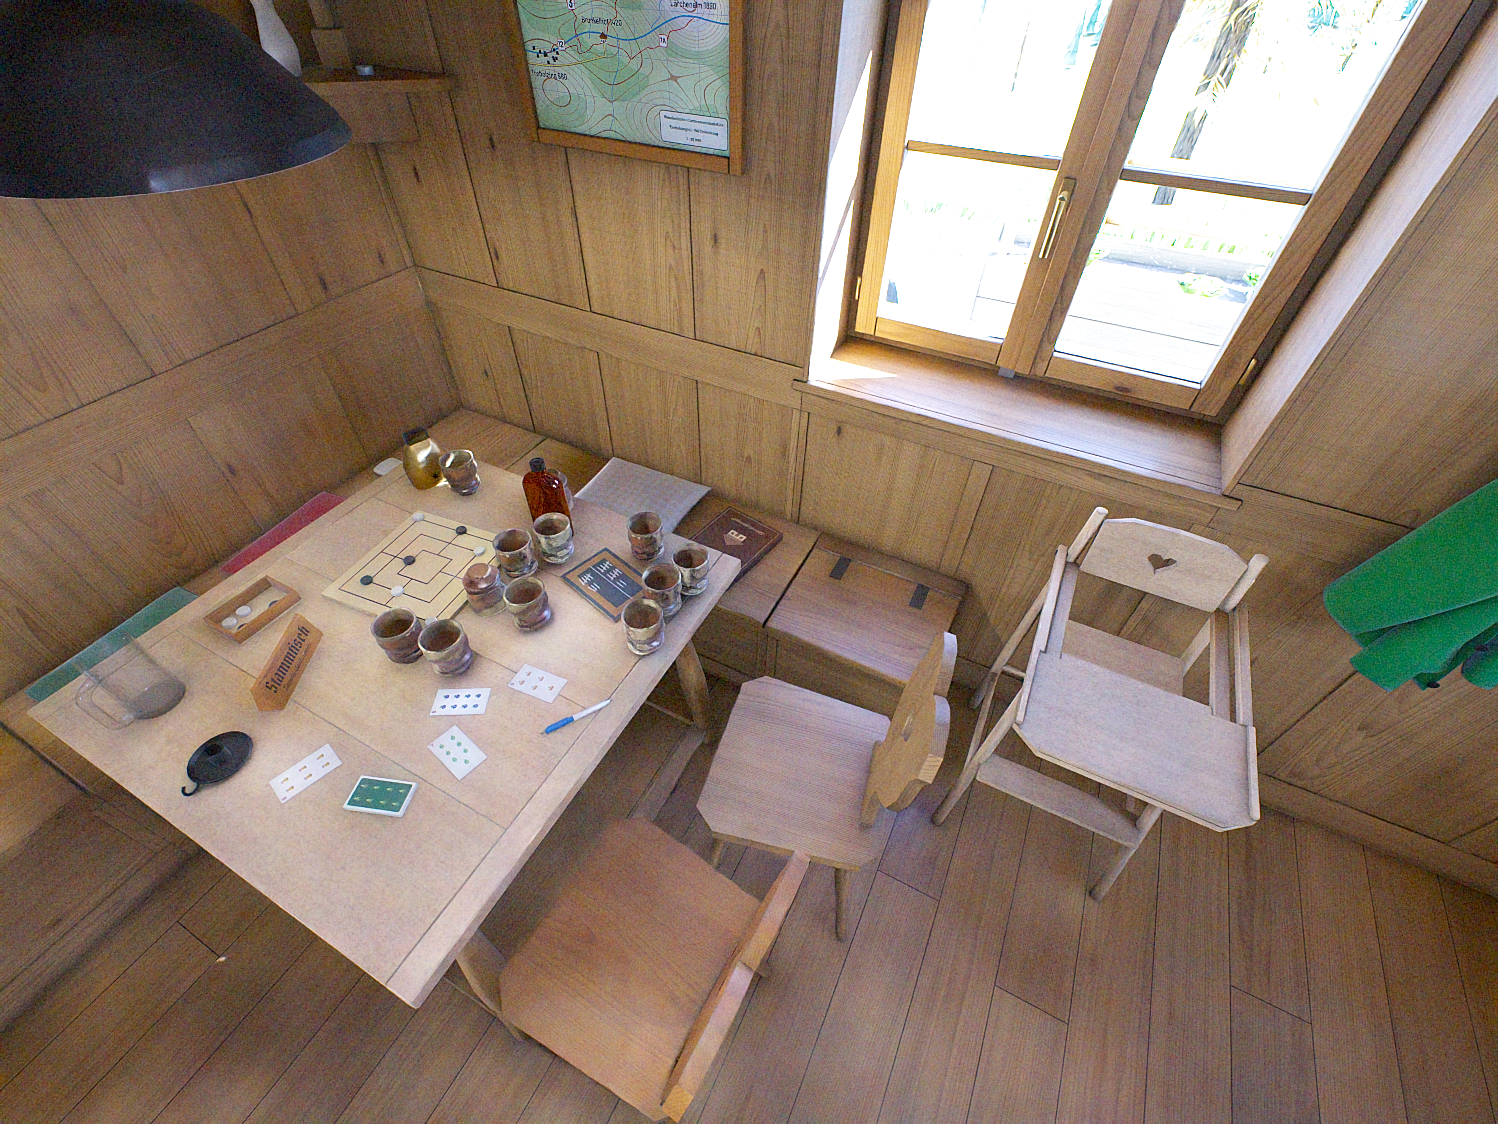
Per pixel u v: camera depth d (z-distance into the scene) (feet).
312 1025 4.855
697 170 4.873
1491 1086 4.713
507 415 7.884
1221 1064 4.778
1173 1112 4.581
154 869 5.321
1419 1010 5.037
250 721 3.871
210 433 5.747
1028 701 4.074
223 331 5.587
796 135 4.402
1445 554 3.824
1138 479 4.751
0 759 4.717
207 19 2.171
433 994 5.006
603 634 4.379
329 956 5.175
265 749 3.744
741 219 4.954
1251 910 5.529
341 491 6.934
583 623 4.444
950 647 3.875
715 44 4.237
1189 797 3.643
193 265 5.242
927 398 5.413
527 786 3.613
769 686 5.271
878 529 6.280
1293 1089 4.682
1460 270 3.342
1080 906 5.529
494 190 5.858
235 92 2.143
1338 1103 4.631
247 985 5.028
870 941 5.314
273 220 5.640
